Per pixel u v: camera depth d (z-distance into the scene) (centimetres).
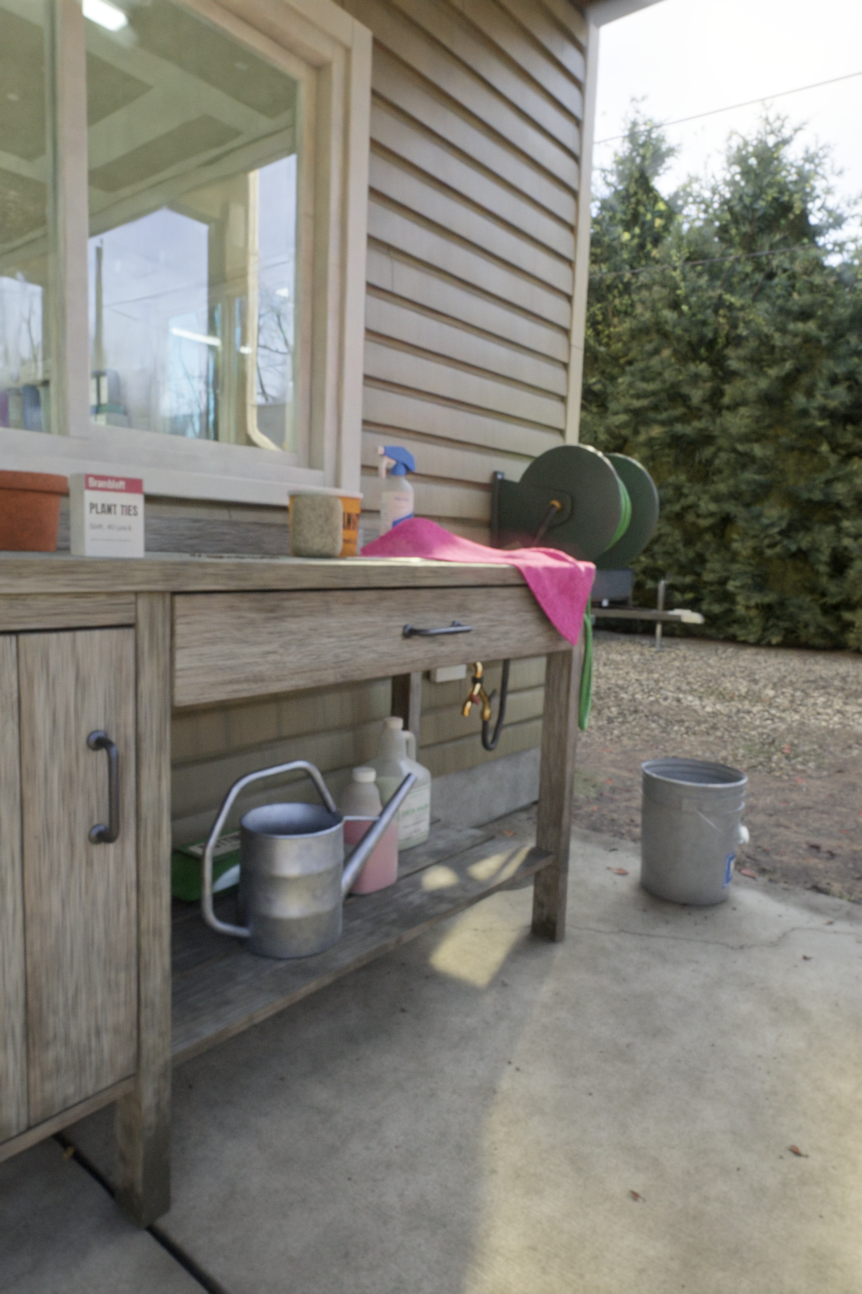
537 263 253.2
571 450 233.0
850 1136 125.5
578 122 266.2
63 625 87.6
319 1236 103.8
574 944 184.0
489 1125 125.0
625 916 199.3
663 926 194.7
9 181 395.4
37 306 476.9
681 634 897.0
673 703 498.2
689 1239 105.4
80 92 141.6
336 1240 103.3
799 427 794.6
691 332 856.6
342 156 188.2
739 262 906.7
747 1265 101.9
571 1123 126.1
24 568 81.8
